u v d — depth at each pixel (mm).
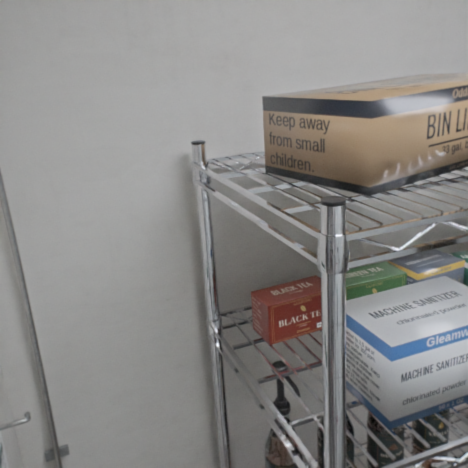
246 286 1046
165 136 897
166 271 971
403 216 1144
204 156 883
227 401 1110
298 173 722
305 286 925
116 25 820
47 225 868
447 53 1063
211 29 875
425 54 1044
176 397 1060
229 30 887
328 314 533
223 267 1014
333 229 500
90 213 888
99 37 816
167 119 890
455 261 1004
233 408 1122
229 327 1023
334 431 578
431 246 549
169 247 959
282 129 727
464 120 702
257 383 791
